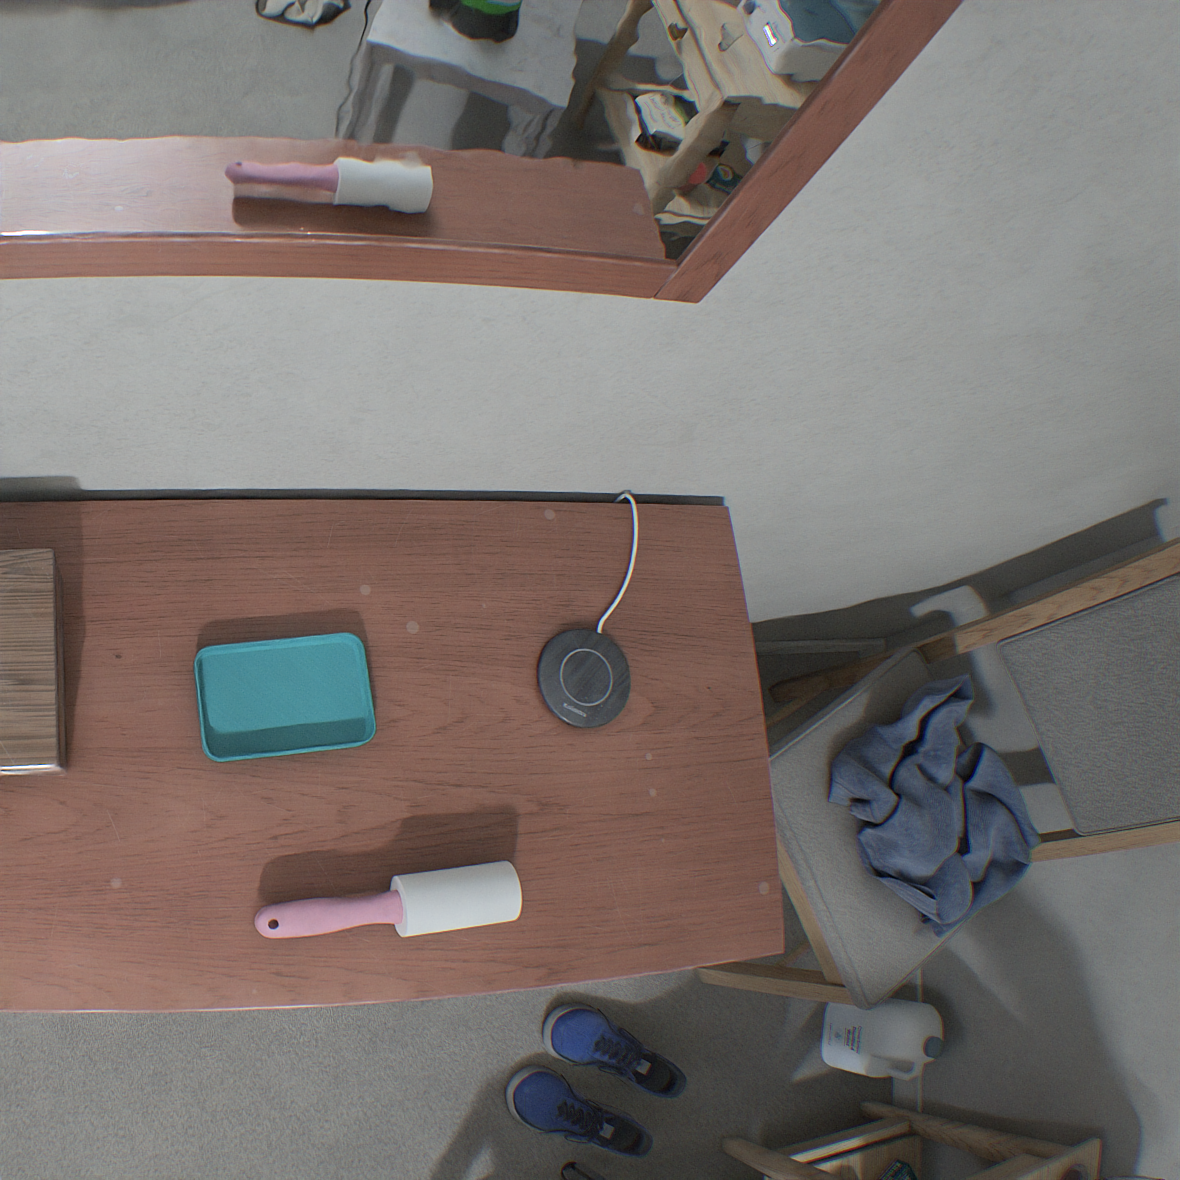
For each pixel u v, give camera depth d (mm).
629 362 610
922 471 775
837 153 379
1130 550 991
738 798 766
